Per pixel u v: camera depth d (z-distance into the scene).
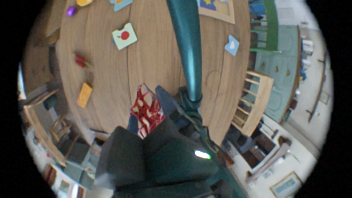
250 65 1.296
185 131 0.065
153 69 0.302
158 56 0.290
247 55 0.358
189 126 0.070
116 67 0.270
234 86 0.405
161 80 0.322
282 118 0.714
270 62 0.890
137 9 0.213
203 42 0.300
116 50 0.250
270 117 1.000
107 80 0.277
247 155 1.398
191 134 0.063
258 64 1.125
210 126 0.468
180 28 0.068
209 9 0.245
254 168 0.993
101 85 0.277
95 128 0.331
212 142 0.188
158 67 0.303
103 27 0.206
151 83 0.318
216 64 0.342
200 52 0.093
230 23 0.285
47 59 0.408
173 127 0.054
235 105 0.457
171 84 0.335
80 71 0.233
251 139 1.217
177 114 0.069
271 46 0.269
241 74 0.389
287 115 0.639
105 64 0.256
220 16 0.258
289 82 0.611
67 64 0.201
